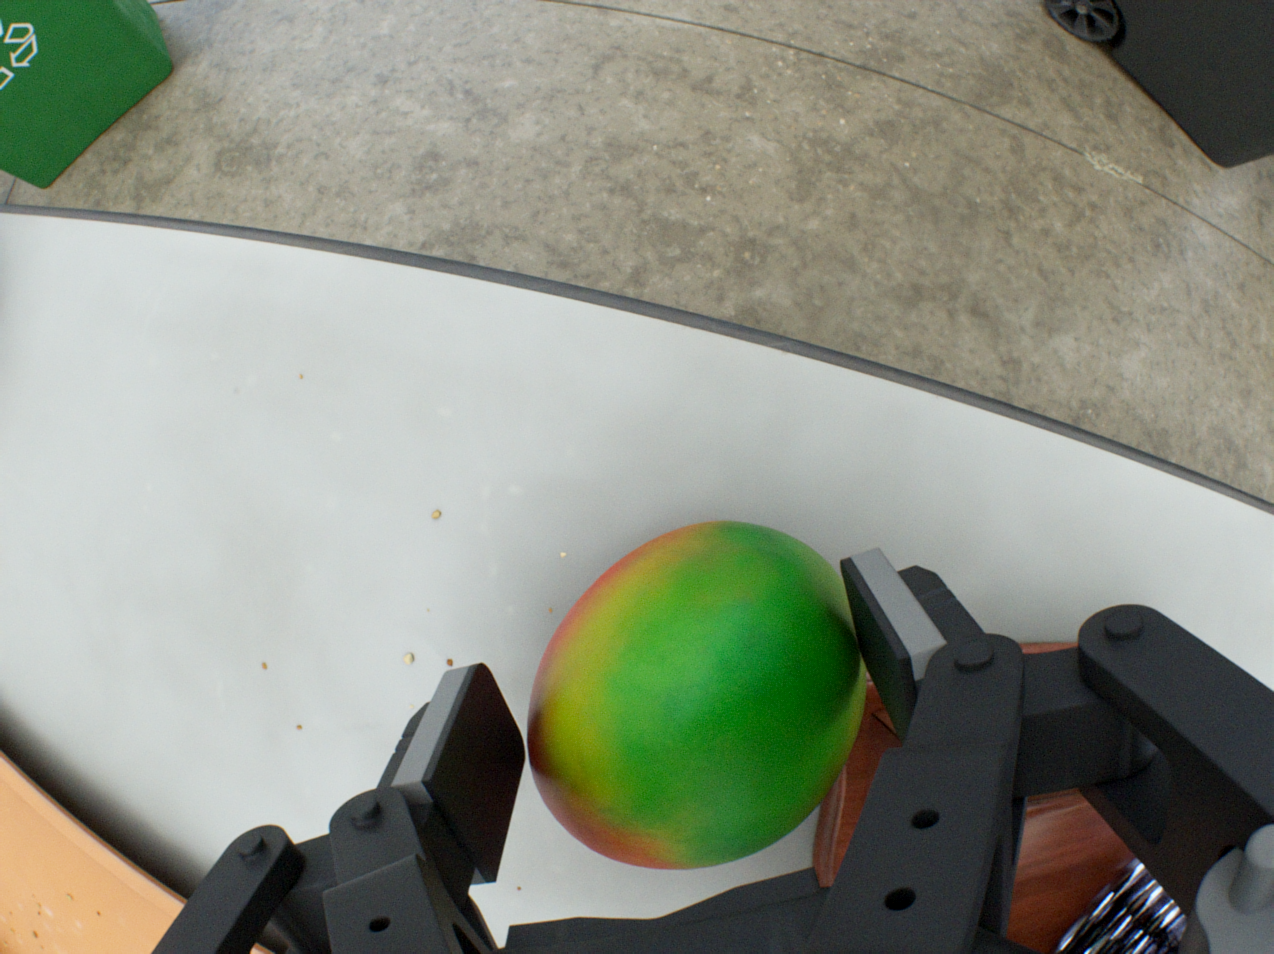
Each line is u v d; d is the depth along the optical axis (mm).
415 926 59
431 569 191
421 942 57
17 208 200
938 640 89
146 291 195
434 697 119
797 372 193
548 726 116
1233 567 189
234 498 192
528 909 185
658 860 111
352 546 191
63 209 200
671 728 100
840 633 120
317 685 189
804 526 191
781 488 191
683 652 104
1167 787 67
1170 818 56
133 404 193
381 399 193
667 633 107
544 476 192
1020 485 191
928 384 194
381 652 189
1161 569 189
